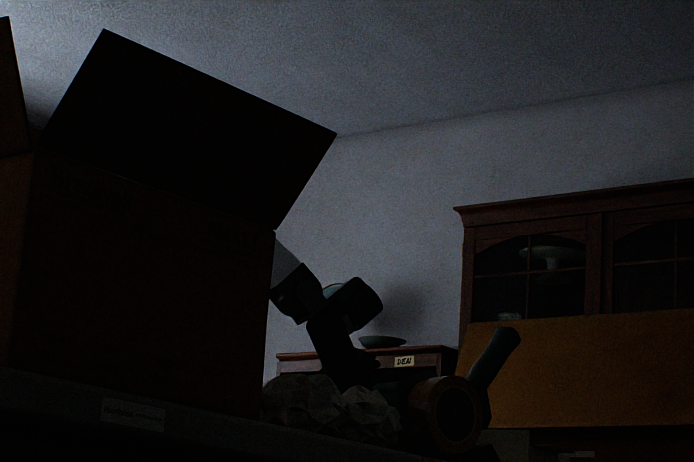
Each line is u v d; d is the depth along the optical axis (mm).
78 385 1418
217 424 1569
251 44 5232
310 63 5376
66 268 1452
